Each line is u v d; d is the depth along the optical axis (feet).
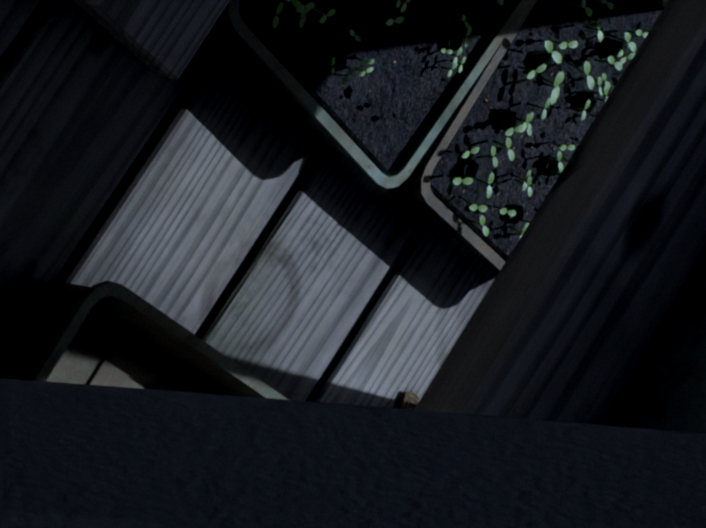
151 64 3.324
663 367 1.877
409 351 4.159
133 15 3.242
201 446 0.301
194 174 3.661
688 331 1.882
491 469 0.301
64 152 3.461
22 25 3.343
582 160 1.839
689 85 1.841
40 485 0.281
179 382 3.761
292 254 3.872
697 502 0.296
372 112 3.689
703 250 1.920
